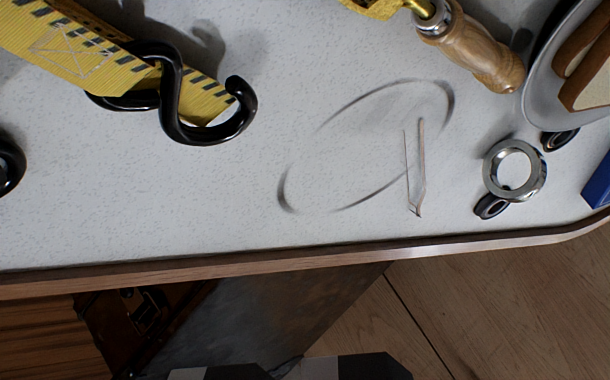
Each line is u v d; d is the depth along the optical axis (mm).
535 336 2110
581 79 768
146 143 615
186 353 1862
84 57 484
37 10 448
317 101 672
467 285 2209
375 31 646
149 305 1809
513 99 806
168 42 518
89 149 592
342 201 791
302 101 663
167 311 1807
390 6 605
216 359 1945
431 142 791
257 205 732
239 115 593
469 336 2208
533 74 749
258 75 620
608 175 987
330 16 612
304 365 95
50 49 470
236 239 753
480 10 688
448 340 2242
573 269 2055
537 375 2109
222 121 636
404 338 2315
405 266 2309
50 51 471
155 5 532
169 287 1806
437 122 773
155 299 1825
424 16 618
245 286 1781
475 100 776
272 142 682
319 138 707
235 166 681
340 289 1988
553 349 2086
